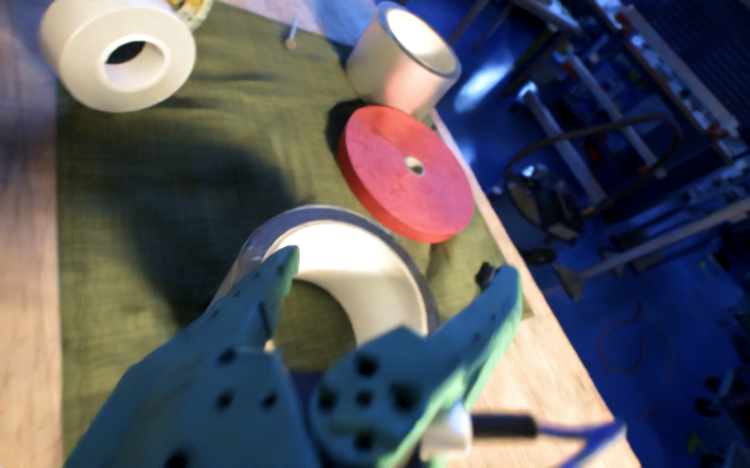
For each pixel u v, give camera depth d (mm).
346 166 301
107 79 201
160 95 236
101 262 181
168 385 72
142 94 225
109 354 165
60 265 171
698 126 2627
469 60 3351
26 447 138
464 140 2490
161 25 196
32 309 159
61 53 174
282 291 130
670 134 2767
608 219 3147
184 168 231
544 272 2190
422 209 314
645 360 2320
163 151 229
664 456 1915
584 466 71
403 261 199
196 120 254
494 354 94
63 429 145
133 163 215
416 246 312
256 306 107
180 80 237
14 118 193
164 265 196
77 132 206
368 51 354
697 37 2613
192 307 193
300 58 358
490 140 2720
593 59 2969
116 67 218
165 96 239
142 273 188
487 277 333
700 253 4350
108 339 167
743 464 1920
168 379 74
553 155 3295
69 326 162
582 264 2517
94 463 64
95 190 196
